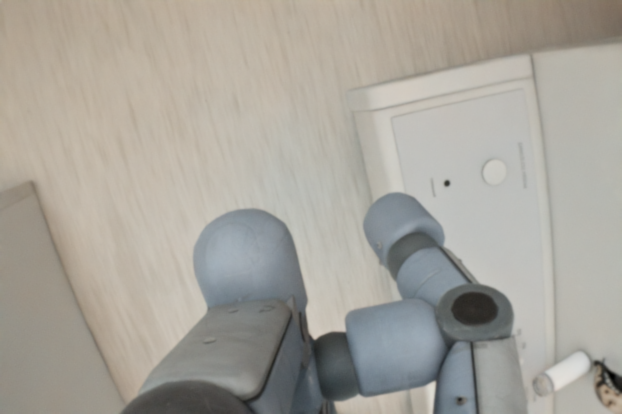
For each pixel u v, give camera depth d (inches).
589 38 28.27
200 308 25.28
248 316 3.34
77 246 22.81
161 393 2.11
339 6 23.64
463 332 4.23
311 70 24.04
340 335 4.65
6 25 19.43
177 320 25.09
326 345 4.53
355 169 25.86
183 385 2.19
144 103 22.23
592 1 27.75
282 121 24.25
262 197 24.86
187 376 2.42
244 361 2.57
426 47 25.38
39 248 20.20
